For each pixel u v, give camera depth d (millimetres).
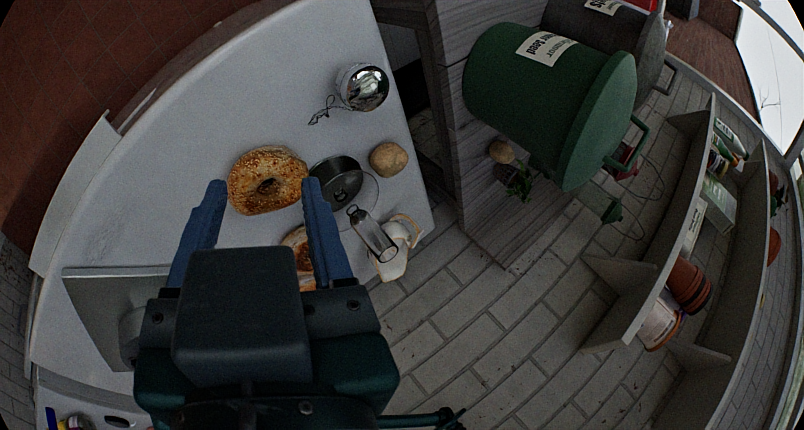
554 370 476
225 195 153
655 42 202
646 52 213
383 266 508
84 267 166
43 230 111
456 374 530
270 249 69
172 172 209
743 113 536
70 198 135
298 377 53
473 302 605
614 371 426
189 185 230
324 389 58
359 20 231
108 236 182
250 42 185
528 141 298
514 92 272
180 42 583
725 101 634
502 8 278
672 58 840
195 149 214
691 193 392
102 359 226
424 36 329
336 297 88
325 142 311
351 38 241
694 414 206
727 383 167
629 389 389
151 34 486
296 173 276
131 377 292
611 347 352
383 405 76
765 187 277
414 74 1021
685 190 459
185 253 96
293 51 216
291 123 268
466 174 496
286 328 52
